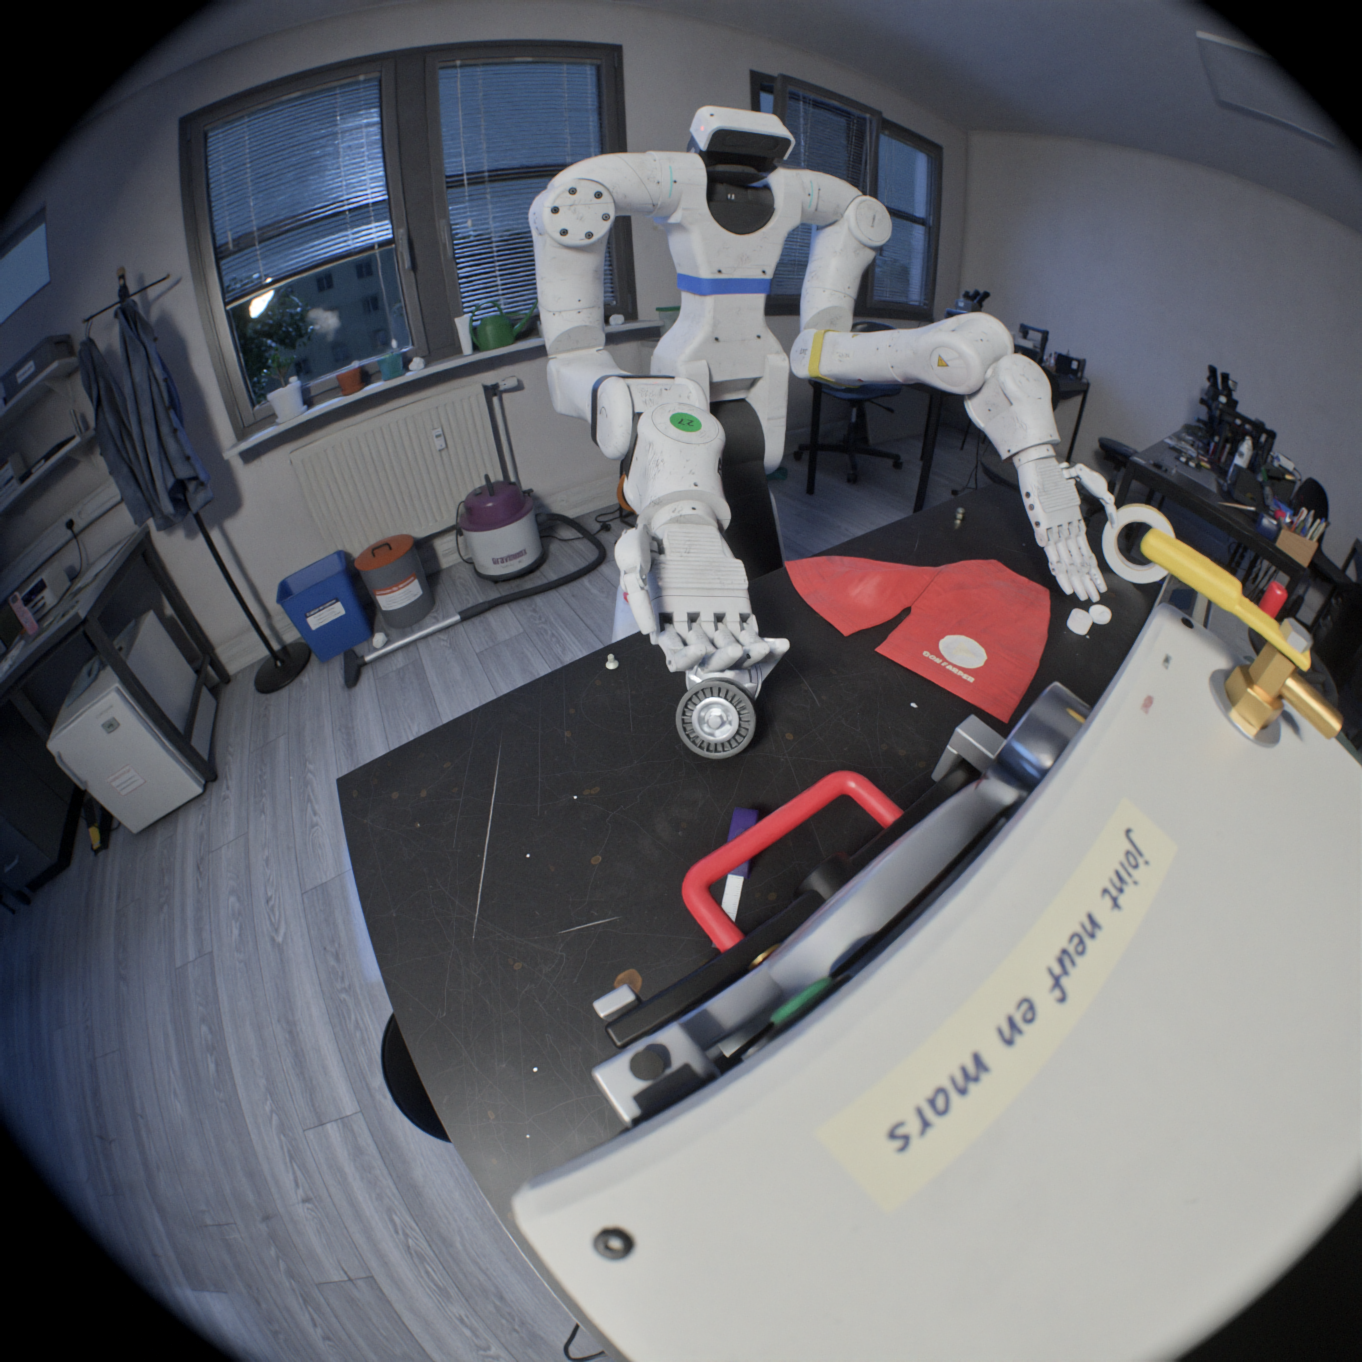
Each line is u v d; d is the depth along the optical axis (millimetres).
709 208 489
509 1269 409
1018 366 432
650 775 385
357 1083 652
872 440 3067
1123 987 55
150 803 982
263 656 1680
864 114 1483
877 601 525
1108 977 57
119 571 872
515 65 843
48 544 719
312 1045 689
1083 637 490
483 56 739
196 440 1087
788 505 2358
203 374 975
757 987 127
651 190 439
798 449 2774
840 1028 60
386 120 770
